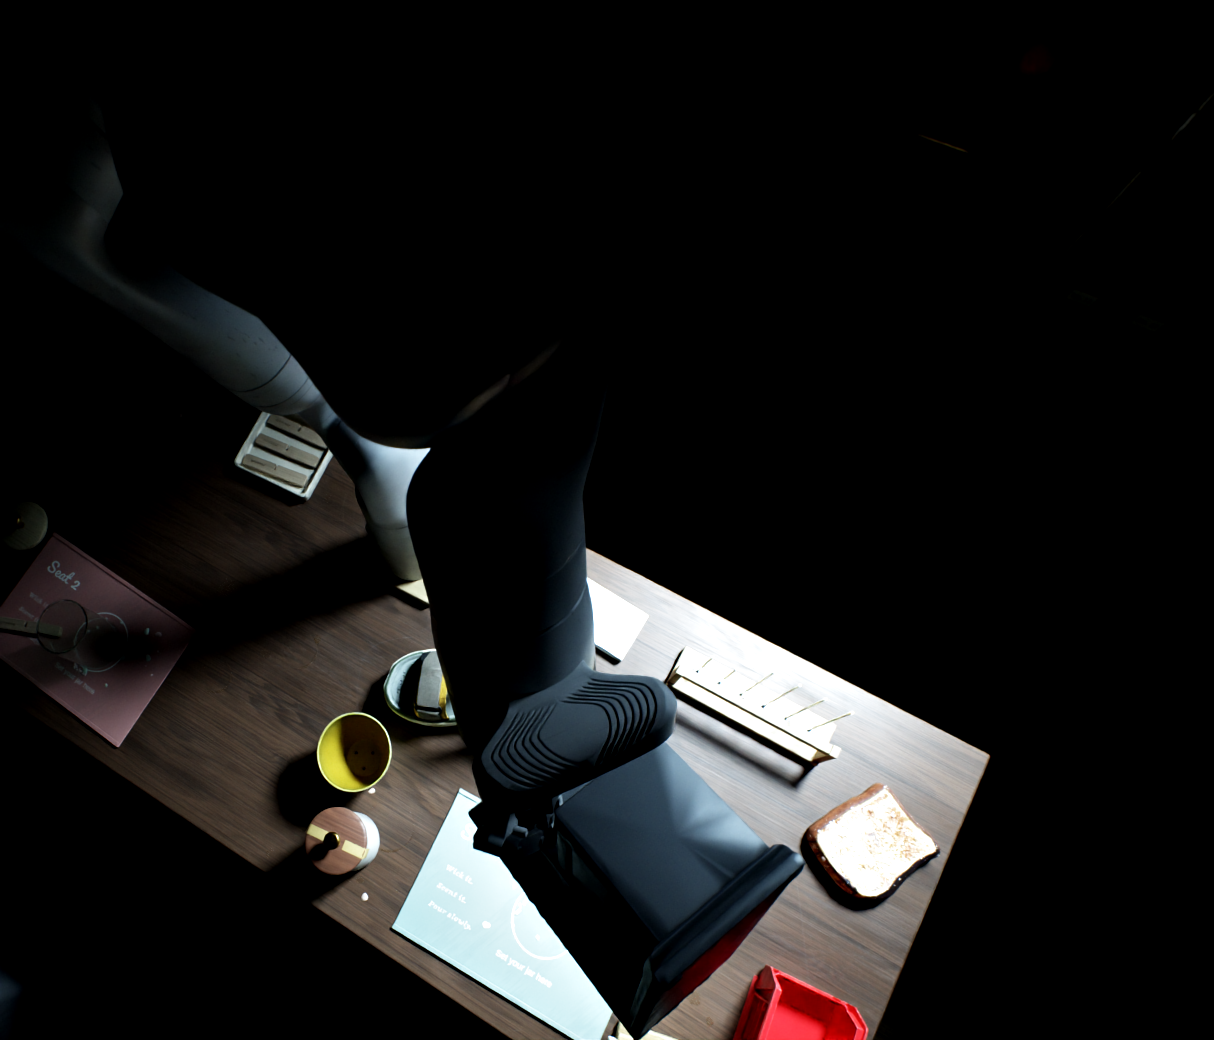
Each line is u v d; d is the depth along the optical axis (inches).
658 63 56.87
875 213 58.32
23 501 44.69
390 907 37.39
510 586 10.21
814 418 79.49
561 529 9.98
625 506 79.34
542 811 16.20
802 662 38.12
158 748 40.42
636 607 39.59
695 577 76.88
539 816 16.47
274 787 39.33
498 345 7.41
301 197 7.14
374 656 40.40
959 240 56.69
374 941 37.11
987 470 76.42
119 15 73.12
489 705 12.31
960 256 57.70
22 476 45.09
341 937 72.33
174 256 10.47
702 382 81.67
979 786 69.80
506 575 10.05
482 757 11.32
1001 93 45.37
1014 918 67.07
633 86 59.49
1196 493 67.98
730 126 58.13
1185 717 69.41
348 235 6.80
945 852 35.49
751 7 48.58
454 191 6.94
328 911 37.64
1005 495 75.66
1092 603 72.49
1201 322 72.53
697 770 37.43
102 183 14.40
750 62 53.35
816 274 65.82
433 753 38.91
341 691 40.14
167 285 17.46
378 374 7.21
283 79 79.70
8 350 46.62
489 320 7.19
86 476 44.65
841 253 62.80
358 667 40.34
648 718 11.23
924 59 46.41
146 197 10.07
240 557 42.48
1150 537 73.35
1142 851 67.28
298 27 72.58
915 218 57.01
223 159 8.81
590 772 11.37
